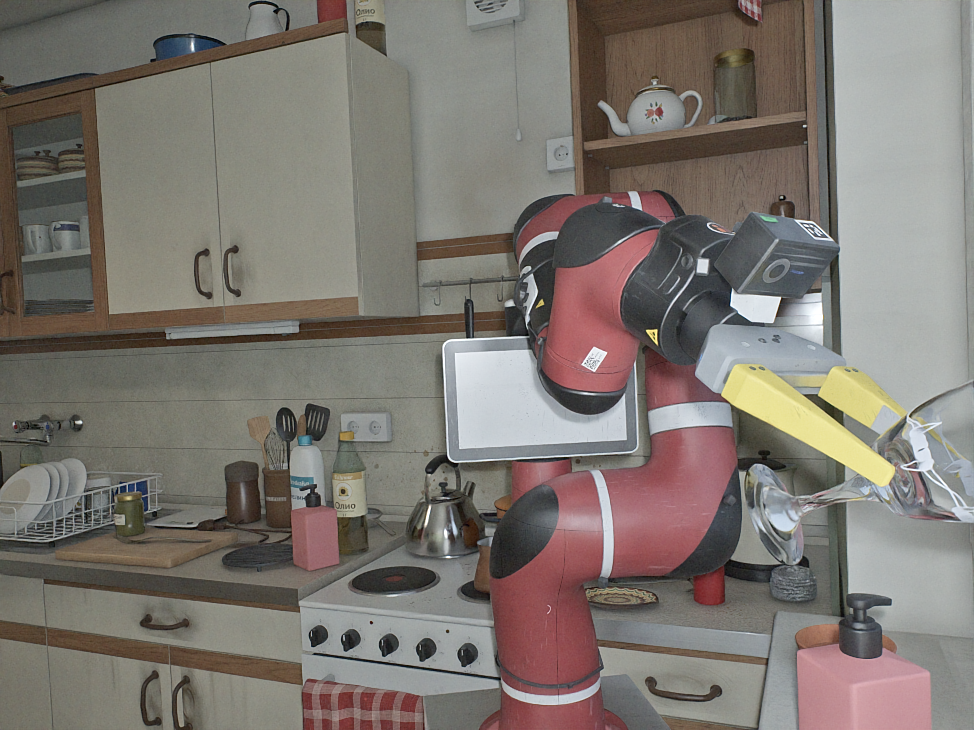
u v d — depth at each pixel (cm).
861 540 109.0
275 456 235.6
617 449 105.9
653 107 168.3
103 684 191.0
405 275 208.0
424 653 146.8
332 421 227.2
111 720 190.6
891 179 105.2
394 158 204.2
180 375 248.2
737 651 128.6
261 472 238.0
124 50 251.0
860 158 106.5
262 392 236.3
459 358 104.1
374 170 194.7
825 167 174.5
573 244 66.9
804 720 71.4
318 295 190.8
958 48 101.5
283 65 191.2
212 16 236.9
